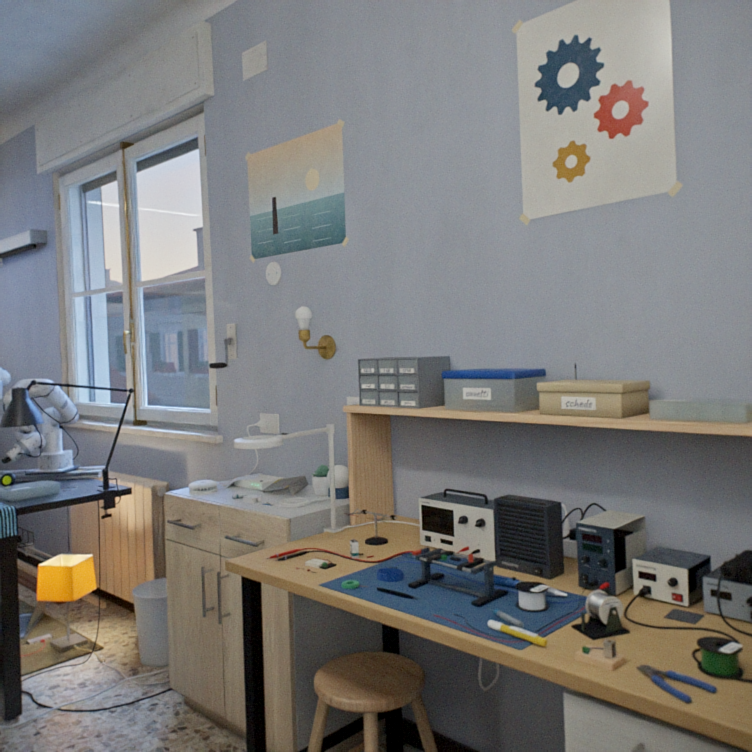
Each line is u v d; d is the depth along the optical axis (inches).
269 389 114.99
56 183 170.48
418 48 90.91
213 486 105.28
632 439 73.17
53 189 169.97
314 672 89.89
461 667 89.65
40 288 176.74
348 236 100.93
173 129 133.96
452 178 87.81
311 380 107.67
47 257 173.14
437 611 60.73
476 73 84.90
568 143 76.93
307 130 106.19
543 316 79.67
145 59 134.27
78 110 153.75
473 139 85.48
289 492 102.96
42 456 129.90
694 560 62.28
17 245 176.45
